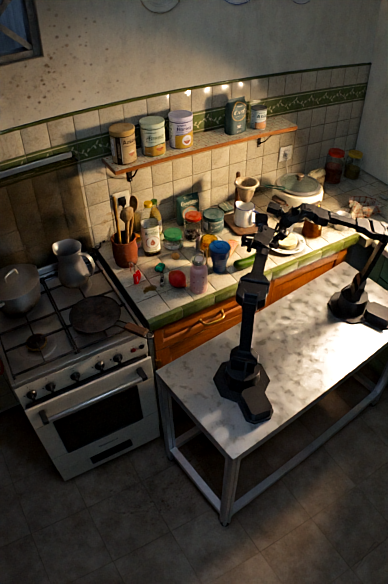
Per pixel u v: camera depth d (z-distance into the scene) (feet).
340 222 5.576
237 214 7.086
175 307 5.942
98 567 6.061
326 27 6.635
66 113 5.447
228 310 6.613
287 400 5.430
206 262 6.445
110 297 6.043
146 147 5.980
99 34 5.030
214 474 7.234
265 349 6.032
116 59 5.348
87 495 6.923
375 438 7.644
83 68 5.203
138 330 5.465
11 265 6.023
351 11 6.664
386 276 7.303
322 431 7.797
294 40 6.505
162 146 6.025
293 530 6.490
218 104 6.536
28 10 4.498
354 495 6.873
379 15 6.972
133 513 6.720
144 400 6.581
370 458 7.358
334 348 6.028
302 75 6.979
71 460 6.558
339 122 8.105
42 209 6.081
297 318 6.449
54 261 6.714
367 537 6.335
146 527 6.553
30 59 4.799
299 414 5.410
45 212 6.136
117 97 5.689
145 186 6.779
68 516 6.642
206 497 6.565
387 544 6.227
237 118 6.469
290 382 5.628
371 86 7.813
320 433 7.768
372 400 7.771
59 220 6.337
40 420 5.620
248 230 7.123
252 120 6.720
